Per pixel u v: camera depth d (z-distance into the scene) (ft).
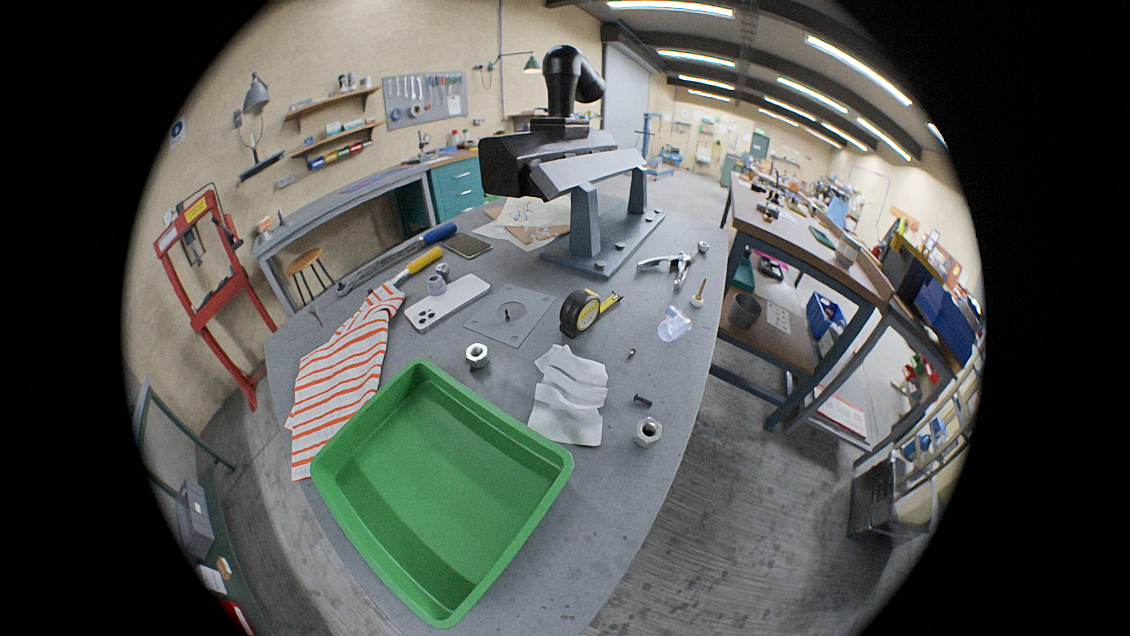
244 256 3.203
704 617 1.545
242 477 2.119
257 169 2.621
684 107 18.343
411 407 0.922
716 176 21.137
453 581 0.493
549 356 1.129
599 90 1.662
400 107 5.049
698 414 3.811
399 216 7.034
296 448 0.712
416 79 4.827
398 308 1.381
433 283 1.360
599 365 1.037
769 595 1.450
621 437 0.865
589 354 1.142
